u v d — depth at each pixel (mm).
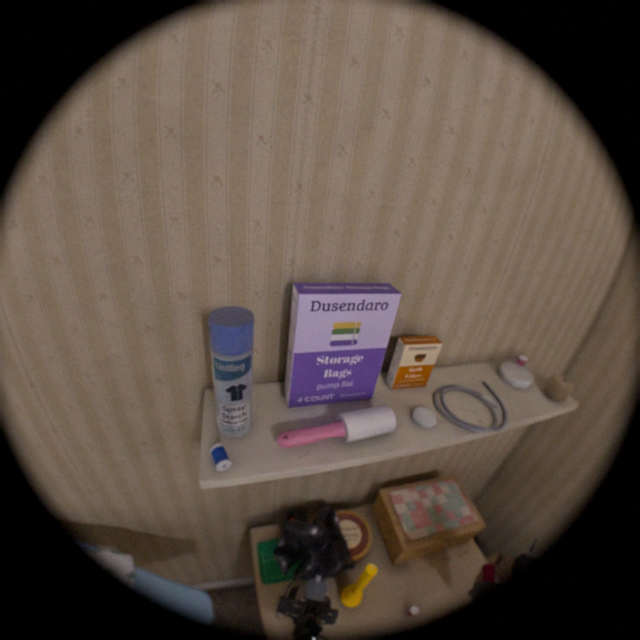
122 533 815
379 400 635
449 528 813
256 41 351
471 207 563
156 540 874
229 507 860
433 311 671
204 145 402
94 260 435
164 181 411
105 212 407
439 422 594
